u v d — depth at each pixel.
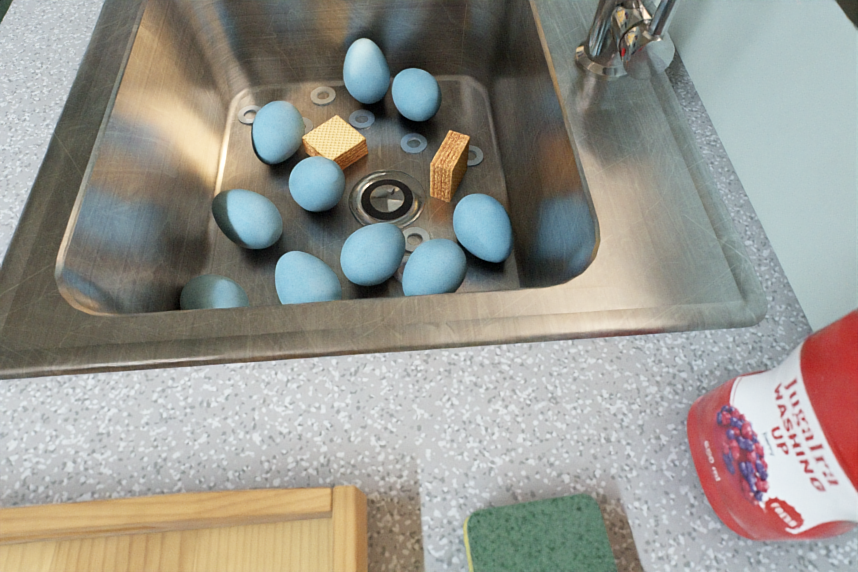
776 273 0.330
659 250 0.336
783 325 0.312
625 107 0.401
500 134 0.603
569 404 0.288
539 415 0.284
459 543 0.253
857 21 0.269
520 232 0.532
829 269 0.297
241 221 0.492
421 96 0.583
